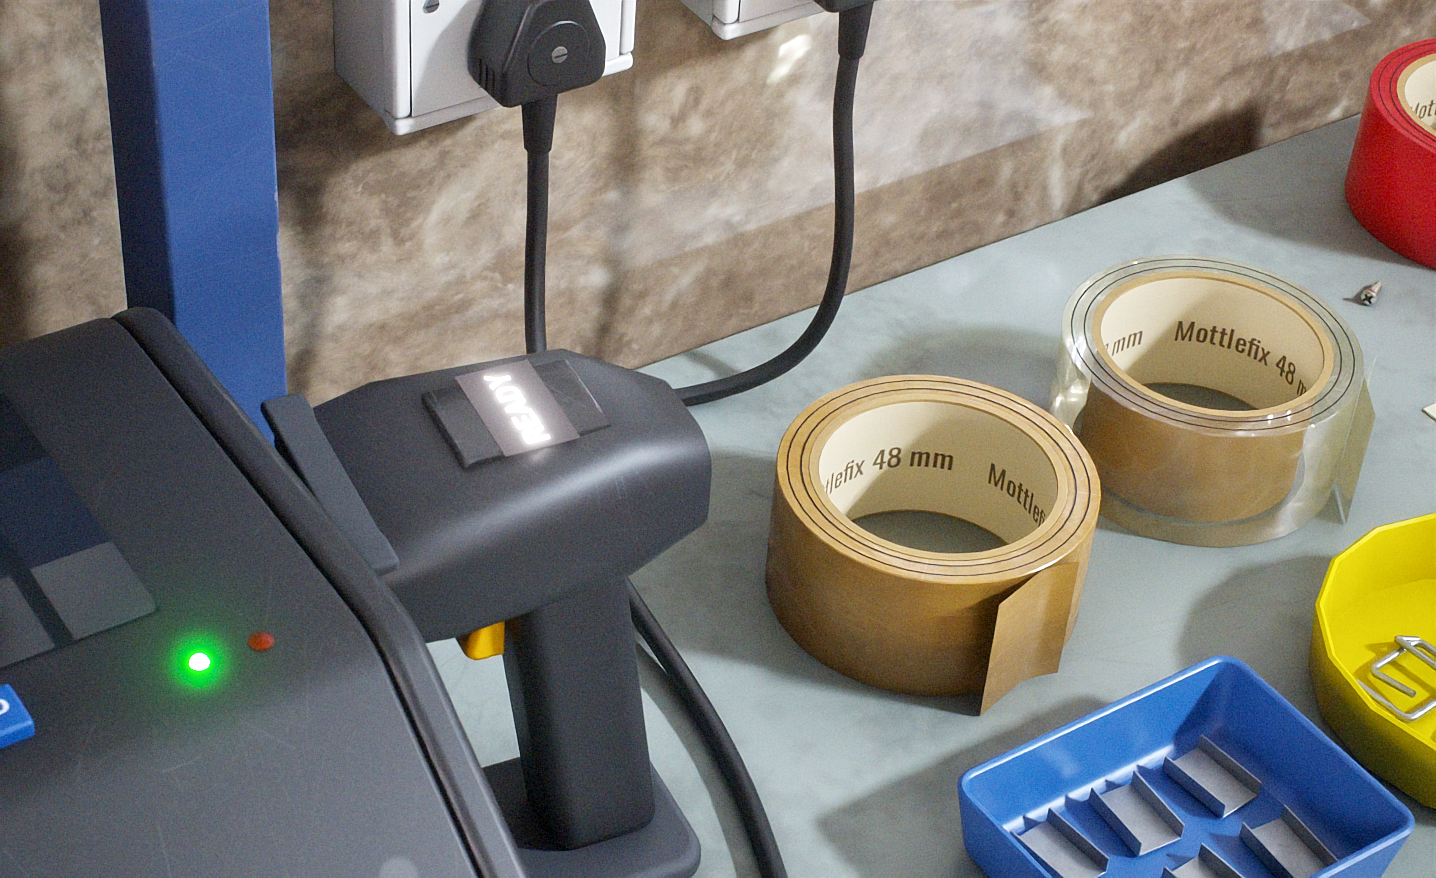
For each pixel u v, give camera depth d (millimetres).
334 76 852
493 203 921
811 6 894
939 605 826
